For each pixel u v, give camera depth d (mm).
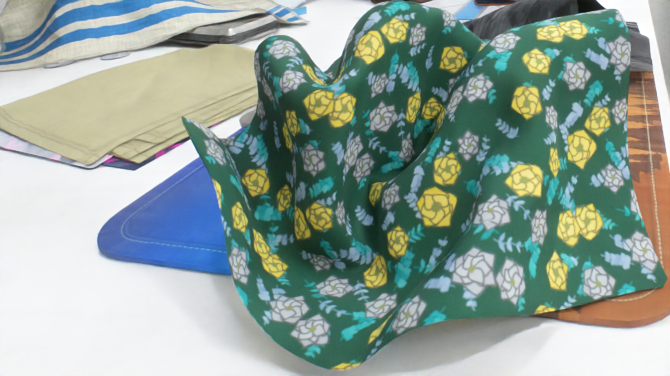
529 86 207
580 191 212
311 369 173
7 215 264
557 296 184
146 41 528
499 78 210
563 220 201
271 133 235
